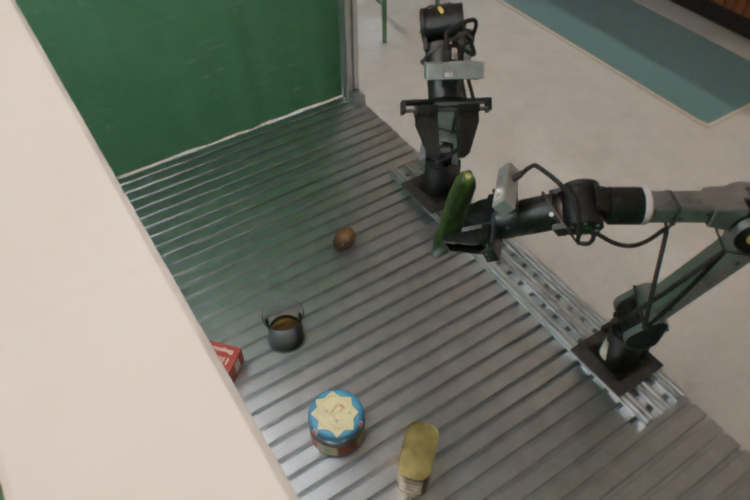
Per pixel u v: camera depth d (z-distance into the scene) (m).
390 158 1.709
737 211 0.916
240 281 1.418
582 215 0.917
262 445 0.096
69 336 0.109
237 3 1.539
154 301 0.114
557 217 0.936
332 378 1.251
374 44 3.511
